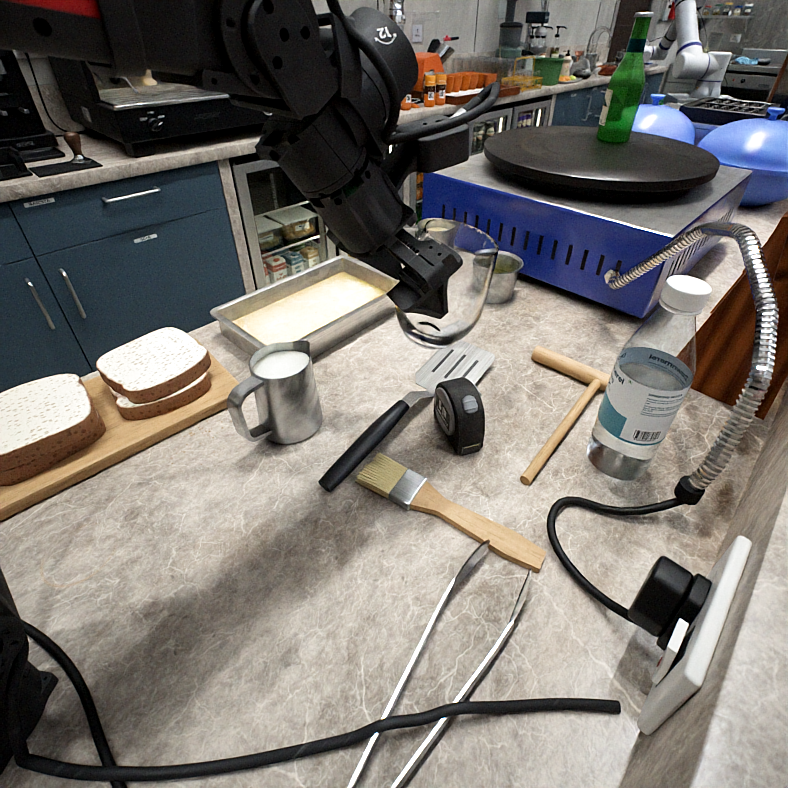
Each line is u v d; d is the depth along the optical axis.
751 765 0.188
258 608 0.370
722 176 0.848
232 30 0.223
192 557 0.404
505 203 0.774
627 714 0.316
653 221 0.660
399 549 0.411
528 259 0.789
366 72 0.293
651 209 0.701
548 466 0.488
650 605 0.303
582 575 0.384
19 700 0.294
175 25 0.208
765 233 1.017
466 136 0.349
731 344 0.537
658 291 0.691
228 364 0.624
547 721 0.312
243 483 0.467
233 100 0.294
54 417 0.463
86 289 1.508
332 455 0.498
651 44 5.242
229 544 0.414
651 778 0.235
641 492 0.463
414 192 2.466
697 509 0.447
